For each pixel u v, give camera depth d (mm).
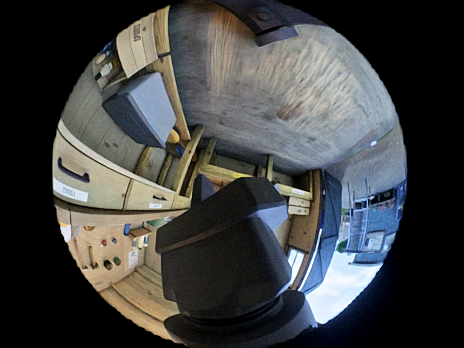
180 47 282
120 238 566
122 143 562
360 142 453
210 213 57
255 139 1051
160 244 59
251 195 51
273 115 705
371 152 416
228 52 331
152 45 135
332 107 406
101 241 298
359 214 1654
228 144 1266
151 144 600
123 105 248
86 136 198
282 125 767
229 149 1371
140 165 809
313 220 998
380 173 454
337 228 935
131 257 663
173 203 769
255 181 63
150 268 899
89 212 90
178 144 1073
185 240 52
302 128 708
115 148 499
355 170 800
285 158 1209
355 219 1681
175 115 642
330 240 838
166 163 1352
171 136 798
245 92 585
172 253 52
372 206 1032
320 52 142
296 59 261
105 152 406
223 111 798
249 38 228
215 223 51
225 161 1570
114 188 211
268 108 659
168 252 54
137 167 798
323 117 517
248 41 247
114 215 185
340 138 580
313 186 1192
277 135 898
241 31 192
